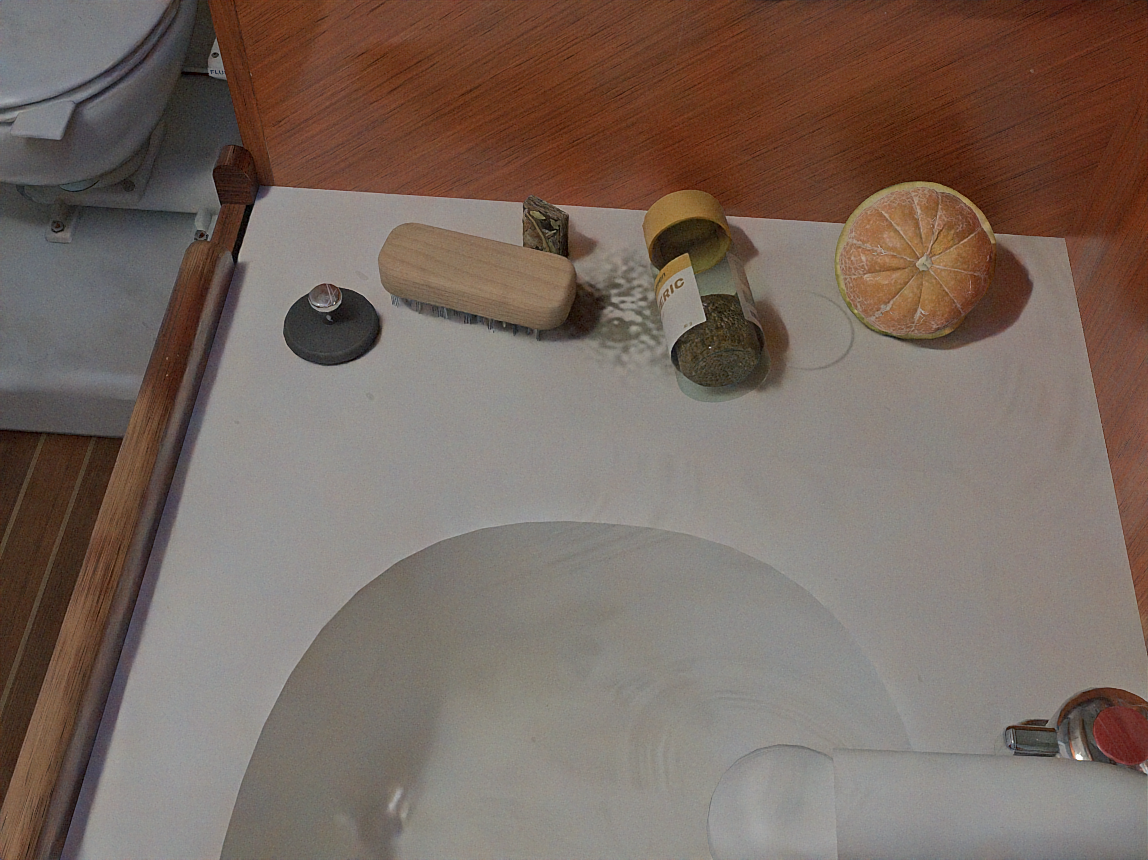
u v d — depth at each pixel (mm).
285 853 575
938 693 543
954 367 642
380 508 589
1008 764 353
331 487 595
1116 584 574
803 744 627
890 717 549
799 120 643
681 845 642
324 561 573
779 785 366
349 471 601
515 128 660
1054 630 561
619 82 632
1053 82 614
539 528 595
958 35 596
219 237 683
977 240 613
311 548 577
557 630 653
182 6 1406
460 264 629
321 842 609
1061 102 623
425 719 656
